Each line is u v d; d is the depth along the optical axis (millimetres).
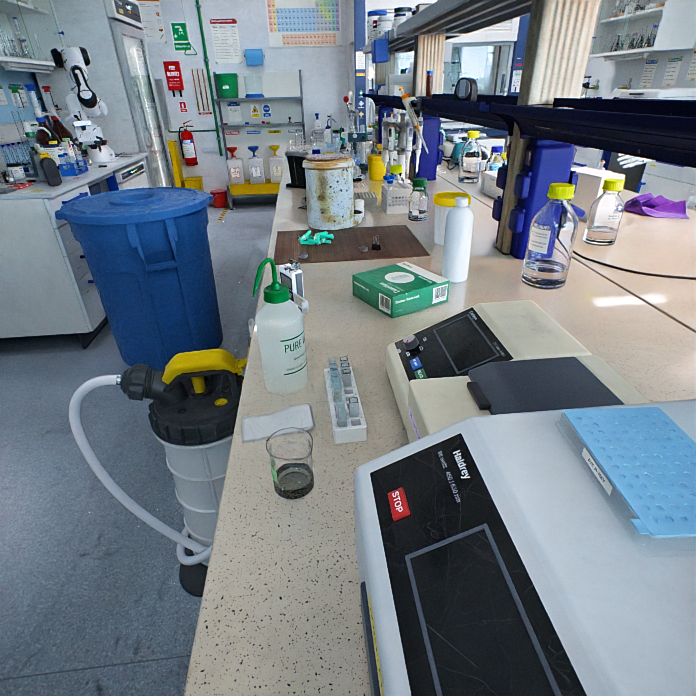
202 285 2437
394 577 316
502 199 1316
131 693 1171
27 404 2271
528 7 1533
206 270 2454
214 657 400
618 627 245
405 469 388
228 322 3014
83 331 2690
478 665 253
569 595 261
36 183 2564
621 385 535
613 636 241
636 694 219
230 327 2950
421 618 285
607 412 377
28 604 1382
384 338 894
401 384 667
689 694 219
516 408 504
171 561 1491
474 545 307
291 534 506
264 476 583
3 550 1548
